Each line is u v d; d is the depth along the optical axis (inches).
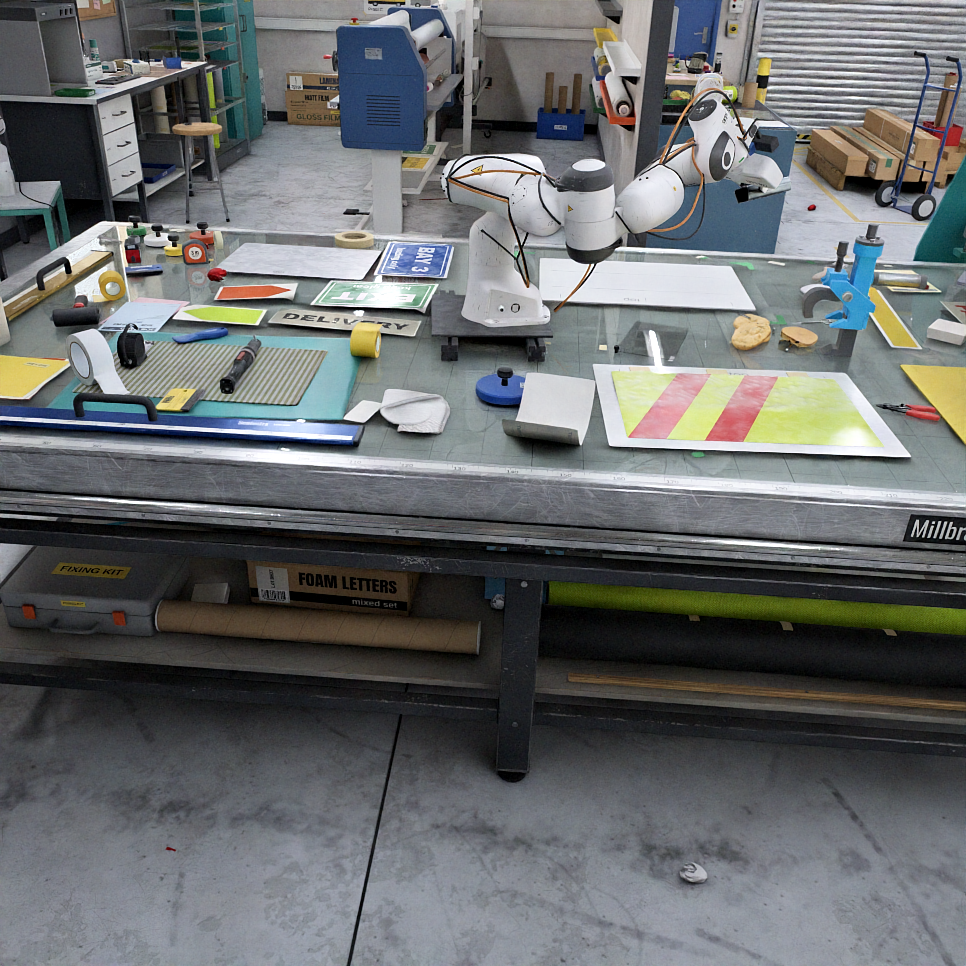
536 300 91.02
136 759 90.61
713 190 227.93
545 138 384.63
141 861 80.68
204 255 110.27
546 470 69.80
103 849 81.63
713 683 87.39
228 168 320.41
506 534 69.42
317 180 308.31
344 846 82.58
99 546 72.70
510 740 86.29
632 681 87.36
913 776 91.44
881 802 88.52
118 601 89.91
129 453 70.40
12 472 72.02
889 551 67.90
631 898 78.86
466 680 87.74
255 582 95.68
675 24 288.19
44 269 99.83
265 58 393.53
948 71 373.98
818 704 86.24
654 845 83.58
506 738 86.21
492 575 71.13
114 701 97.34
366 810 86.06
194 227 124.82
